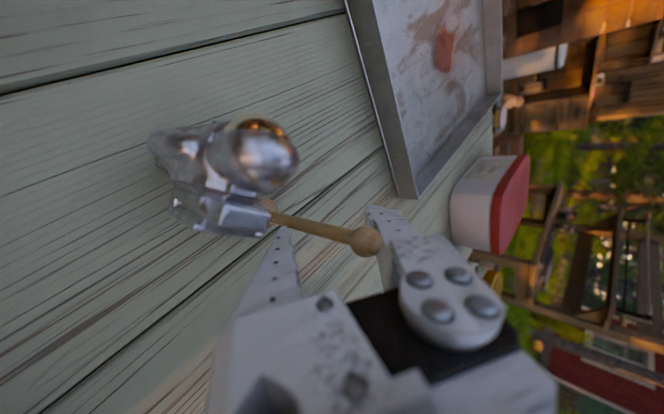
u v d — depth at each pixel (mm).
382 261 101
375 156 260
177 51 133
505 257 1563
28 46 98
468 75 384
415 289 59
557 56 2264
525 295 1611
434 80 314
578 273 1729
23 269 105
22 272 105
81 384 124
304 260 212
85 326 121
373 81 226
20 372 109
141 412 143
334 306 61
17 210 102
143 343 139
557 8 1384
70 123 109
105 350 128
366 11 194
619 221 1678
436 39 299
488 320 50
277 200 186
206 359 166
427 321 51
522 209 465
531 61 2394
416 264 67
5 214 100
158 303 142
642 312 1425
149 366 143
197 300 156
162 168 134
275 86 172
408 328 58
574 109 3004
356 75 224
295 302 63
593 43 2881
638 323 1390
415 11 265
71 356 119
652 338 1282
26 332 108
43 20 100
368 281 283
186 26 132
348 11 203
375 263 289
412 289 59
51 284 111
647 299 1341
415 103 291
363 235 90
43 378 114
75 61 107
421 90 296
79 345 121
